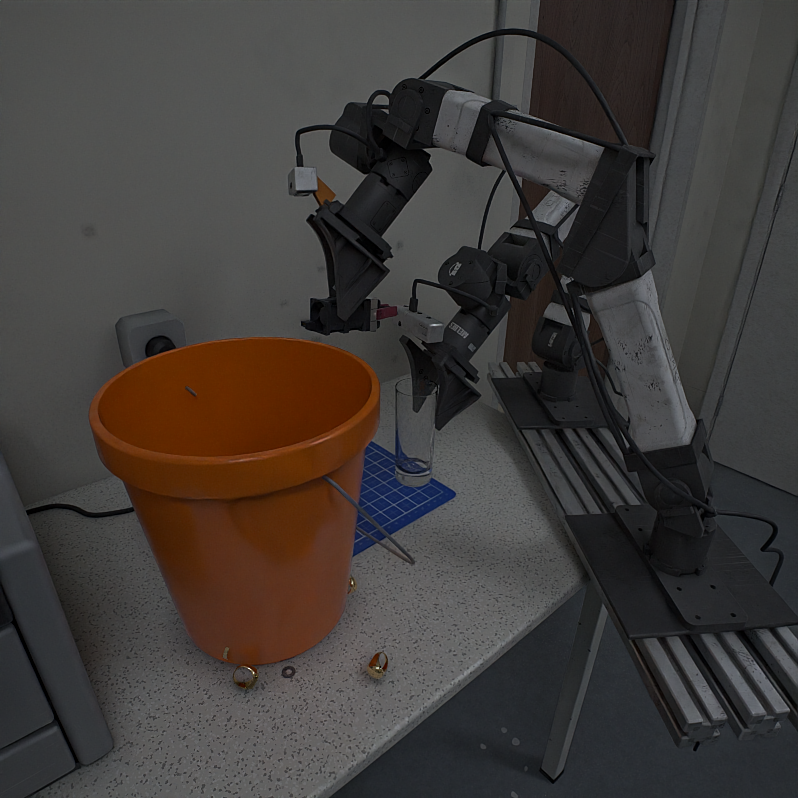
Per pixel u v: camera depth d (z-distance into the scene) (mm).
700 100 1717
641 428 594
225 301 911
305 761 492
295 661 585
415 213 1108
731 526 1959
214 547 472
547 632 1543
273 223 917
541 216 818
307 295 1011
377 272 657
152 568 698
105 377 827
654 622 580
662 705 529
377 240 646
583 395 1056
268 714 531
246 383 654
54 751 441
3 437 762
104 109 704
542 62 2074
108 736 477
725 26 1639
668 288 2005
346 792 1158
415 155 638
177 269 841
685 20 1670
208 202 835
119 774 474
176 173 790
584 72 494
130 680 557
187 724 519
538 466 894
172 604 648
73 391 803
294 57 840
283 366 649
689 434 576
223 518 454
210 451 660
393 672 576
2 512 400
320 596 557
